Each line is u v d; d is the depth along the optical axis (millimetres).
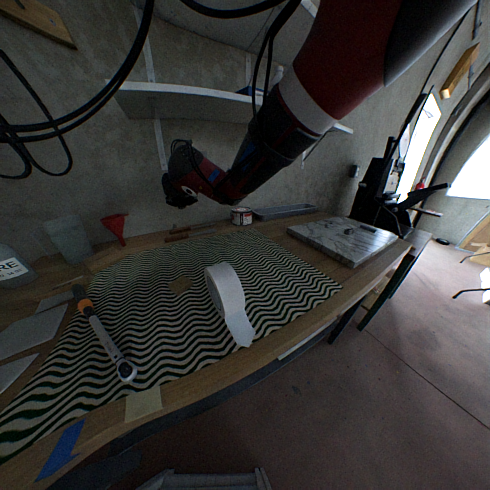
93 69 326
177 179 342
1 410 131
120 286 331
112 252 444
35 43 281
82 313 237
